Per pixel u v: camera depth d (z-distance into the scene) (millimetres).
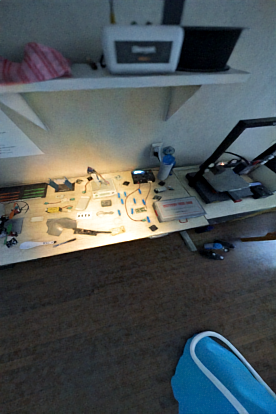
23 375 780
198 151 807
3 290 1028
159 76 263
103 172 822
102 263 1153
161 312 959
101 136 568
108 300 998
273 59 420
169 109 497
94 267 1133
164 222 621
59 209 631
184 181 840
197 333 889
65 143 566
